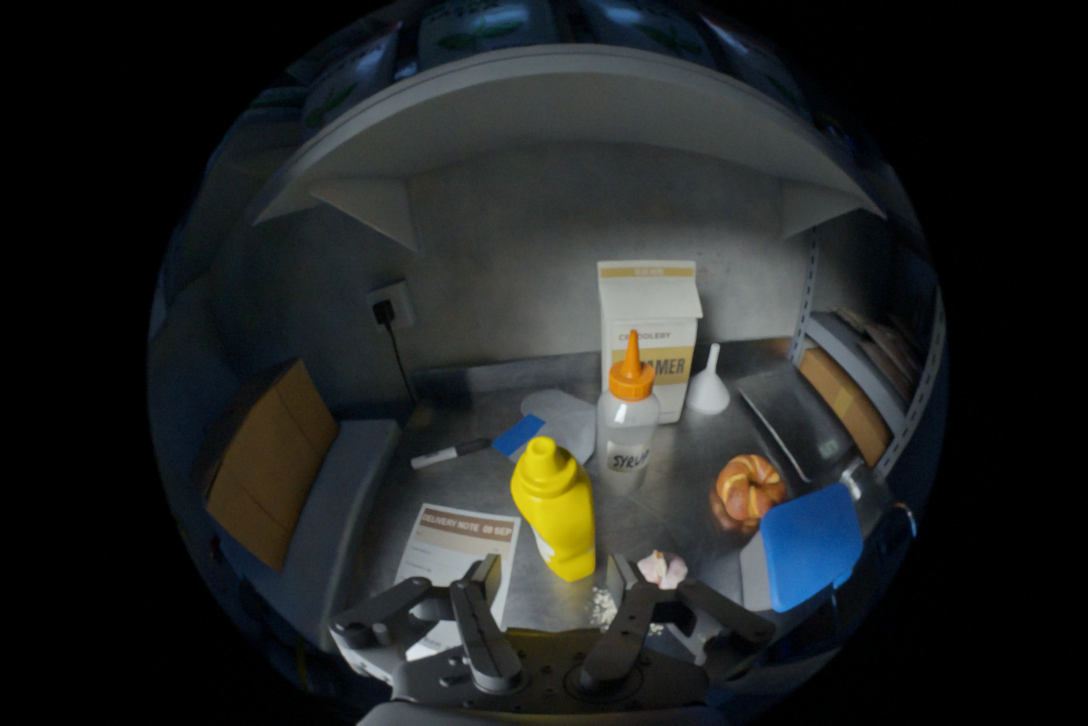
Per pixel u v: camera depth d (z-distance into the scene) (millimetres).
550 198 365
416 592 70
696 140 220
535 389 532
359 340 498
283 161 173
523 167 334
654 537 265
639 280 321
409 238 357
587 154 320
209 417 346
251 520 159
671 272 309
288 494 276
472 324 489
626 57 74
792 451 279
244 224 256
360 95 97
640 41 74
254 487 195
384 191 268
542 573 249
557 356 505
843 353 300
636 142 285
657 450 373
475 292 454
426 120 130
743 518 237
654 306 313
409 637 53
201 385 310
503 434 439
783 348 484
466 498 345
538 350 522
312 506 312
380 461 426
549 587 234
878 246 243
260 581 124
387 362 532
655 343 331
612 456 279
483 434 447
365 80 84
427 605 72
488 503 337
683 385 365
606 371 371
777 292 432
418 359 529
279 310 431
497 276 439
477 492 353
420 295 452
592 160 326
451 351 520
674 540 255
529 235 401
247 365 519
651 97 119
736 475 272
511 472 378
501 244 408
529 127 212
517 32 75
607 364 361
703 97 92
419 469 392
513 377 525
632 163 324
